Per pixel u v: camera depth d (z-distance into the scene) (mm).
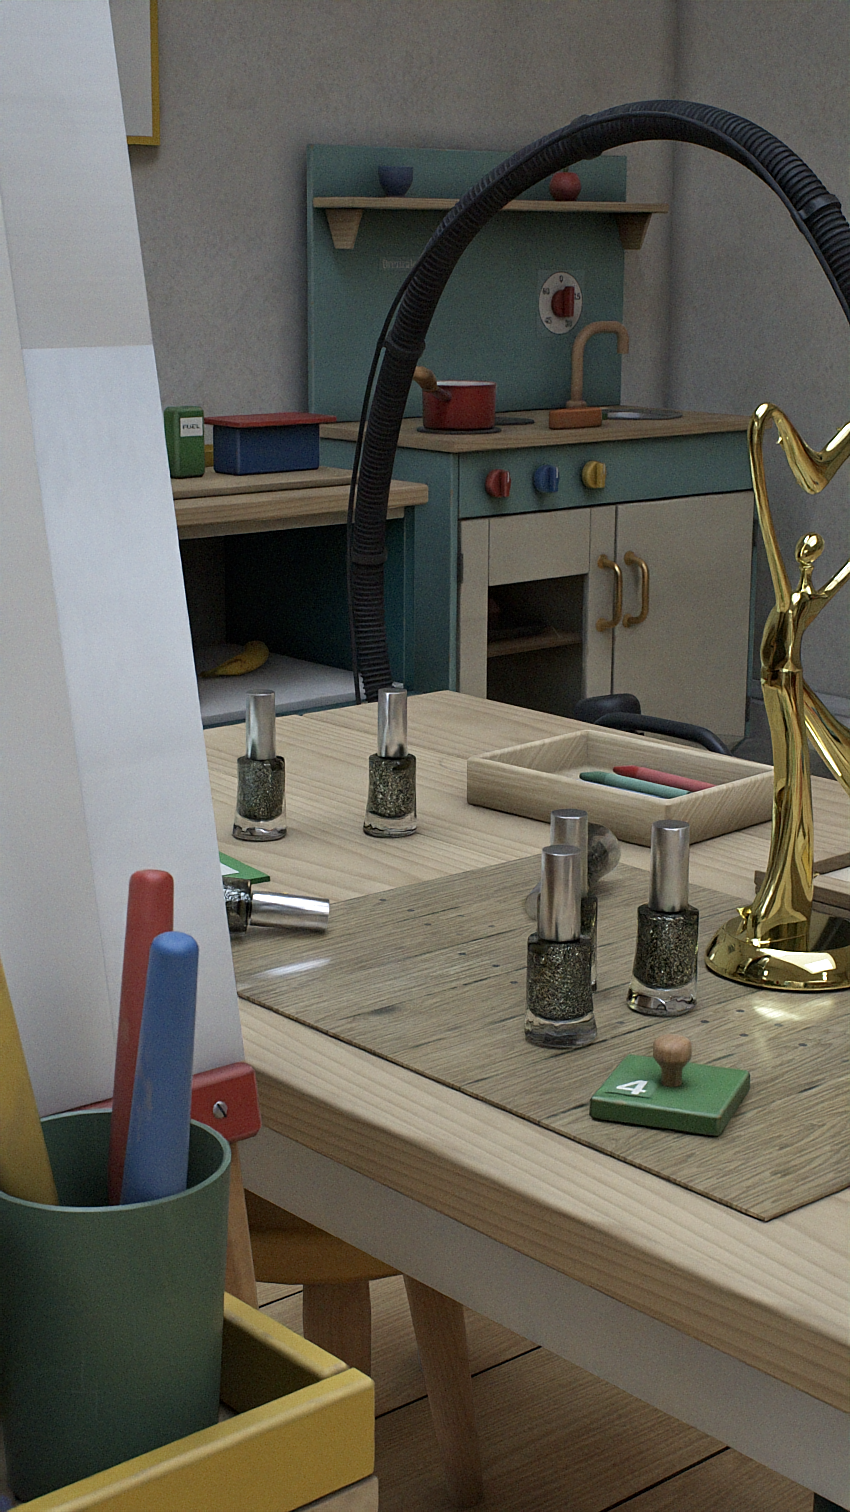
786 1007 957
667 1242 738
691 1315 726
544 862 896
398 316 2024
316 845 1212
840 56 3307
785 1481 1521
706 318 3578
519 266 3344
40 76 708
